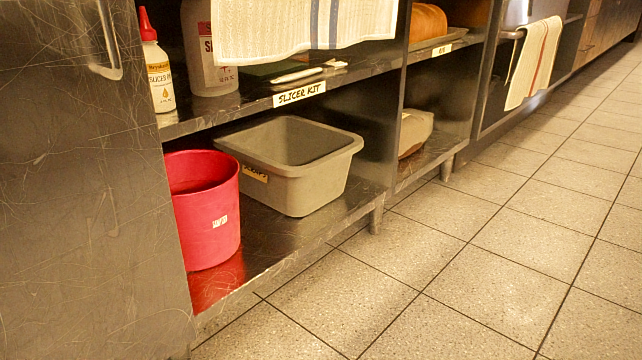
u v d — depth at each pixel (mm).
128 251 557
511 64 1427
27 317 484
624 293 1012
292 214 983
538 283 1043
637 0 3453
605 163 1659
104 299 552
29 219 454
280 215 1003
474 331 907
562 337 893
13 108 412
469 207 1363
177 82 814
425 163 1261
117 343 589
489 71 1360
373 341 883
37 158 441
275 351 861
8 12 386
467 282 1046
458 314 951
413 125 1302
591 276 1066
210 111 658
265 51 574
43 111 432
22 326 483
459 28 1297
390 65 990
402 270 1086
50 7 409
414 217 1310
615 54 3585
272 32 564
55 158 454
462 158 1603
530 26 1333
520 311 959
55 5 412
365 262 1114
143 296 598
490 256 1137
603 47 2933
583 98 2441
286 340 886
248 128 1127
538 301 988
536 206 1369
